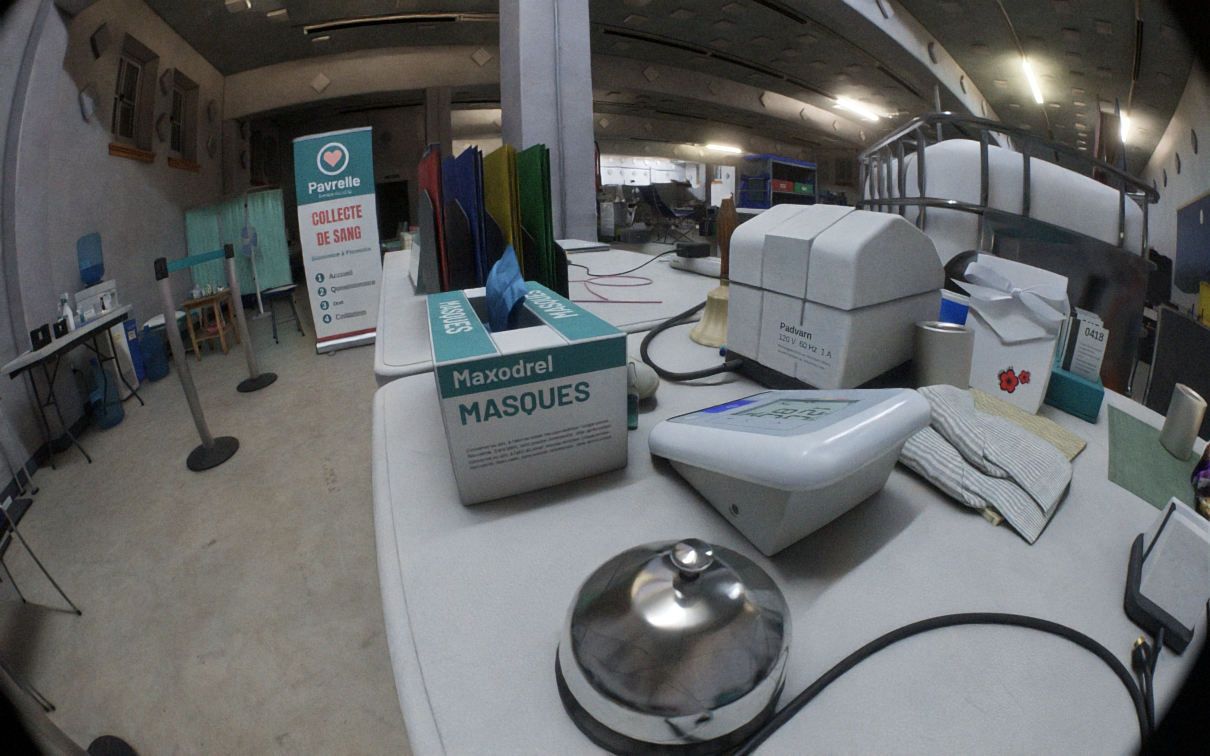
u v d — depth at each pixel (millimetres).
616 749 91
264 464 1448
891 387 331
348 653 727
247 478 1340
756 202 6413
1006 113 5603
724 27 5491
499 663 130
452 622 147
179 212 3563
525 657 133
